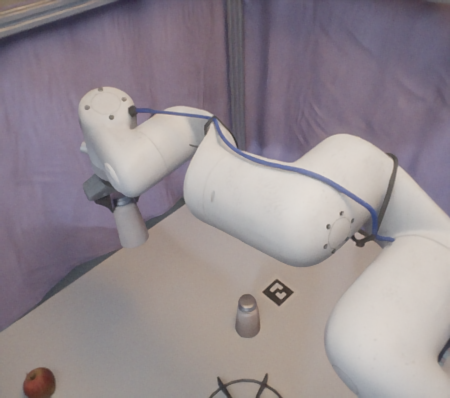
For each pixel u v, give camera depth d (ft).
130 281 3.444
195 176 1.302
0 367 2.937
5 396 2.784
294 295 3.261
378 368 0.918
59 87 2.655
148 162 1.631
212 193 1.242
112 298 3.328
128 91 3.077
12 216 2.886
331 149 1.172
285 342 2.972
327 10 2.875
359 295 1.055
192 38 3.328
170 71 3.316
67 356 2.975
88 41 2.704
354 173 1.113
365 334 0.961
